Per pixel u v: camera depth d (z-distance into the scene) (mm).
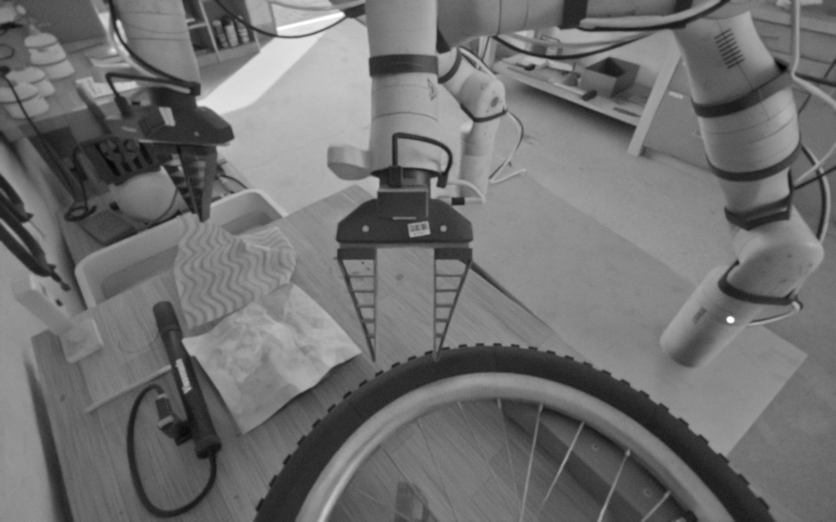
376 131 394
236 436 504
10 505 400
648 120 2418
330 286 675
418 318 629
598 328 847
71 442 499
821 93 452
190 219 600
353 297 413
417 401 448
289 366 562
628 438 422
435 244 415
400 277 688
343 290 669
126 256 1015
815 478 1268
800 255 558
